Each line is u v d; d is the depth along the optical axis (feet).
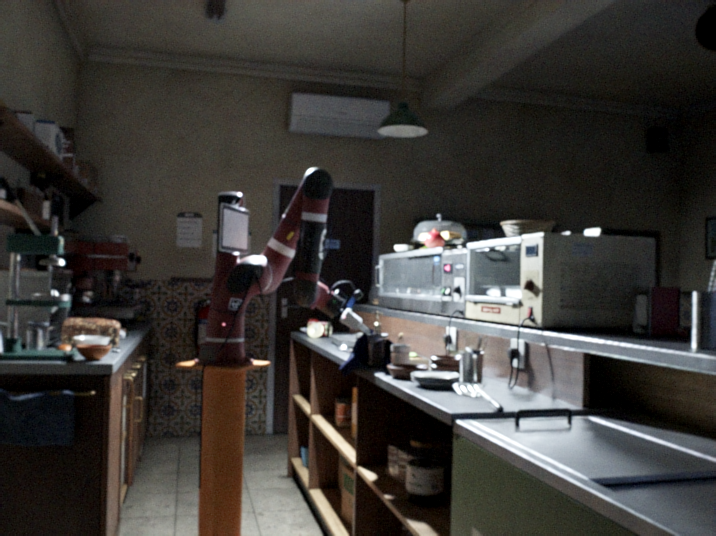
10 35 10.323
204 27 15.196
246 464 14.592
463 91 16.992
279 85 17.883
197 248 17.263
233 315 7.708
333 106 17.547
